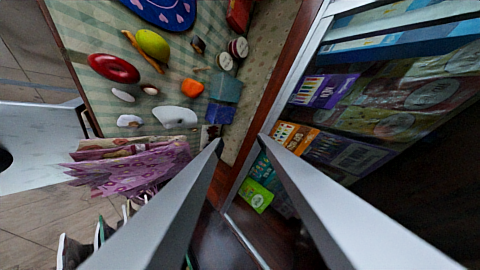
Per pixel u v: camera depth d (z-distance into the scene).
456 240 0.108
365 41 0.154
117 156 0.303
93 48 0.202
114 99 0.258
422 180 0.163
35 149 0.252
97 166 0.243
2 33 0.420
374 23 0.102
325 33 0.121
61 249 0.167
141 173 0.343
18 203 0.681
